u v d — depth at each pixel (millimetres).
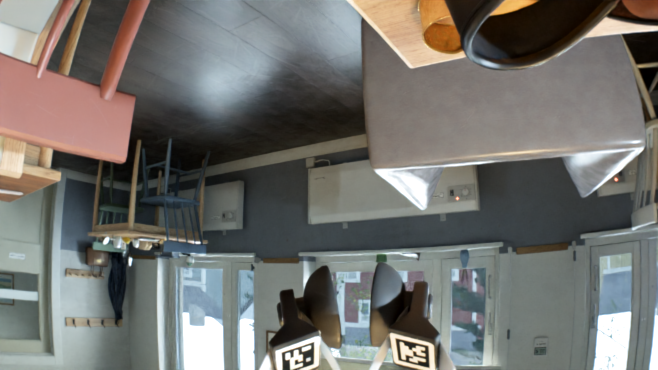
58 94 321
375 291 161
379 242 2627
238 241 3329
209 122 2583
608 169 867
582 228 1906
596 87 712
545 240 2027
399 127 895
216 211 3402
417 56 388
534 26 200
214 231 3516
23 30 387
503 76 809
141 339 3957
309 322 164
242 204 3315
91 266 3818
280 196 3158
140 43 1570
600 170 905
